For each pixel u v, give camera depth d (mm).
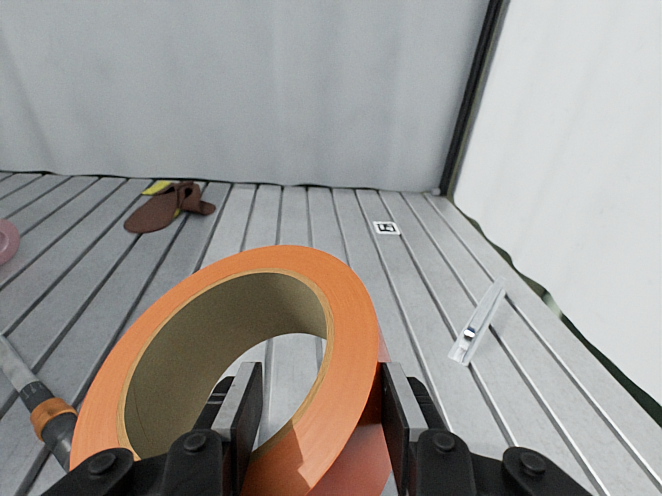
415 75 731
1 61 665
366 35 693
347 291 146
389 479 290
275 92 729
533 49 590
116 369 150
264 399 356
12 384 333
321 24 680
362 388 111
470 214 768
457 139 790
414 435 89
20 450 284
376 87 747
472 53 730
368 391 110
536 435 336
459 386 377
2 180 731
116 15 641
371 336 125
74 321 419
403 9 670
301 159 821
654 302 383
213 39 671
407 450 89
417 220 753
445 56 723
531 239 564
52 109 705
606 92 440
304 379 367
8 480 266
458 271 575
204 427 93
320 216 707
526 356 424
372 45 704
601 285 444
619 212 423
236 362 378
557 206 517
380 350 125
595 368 417
